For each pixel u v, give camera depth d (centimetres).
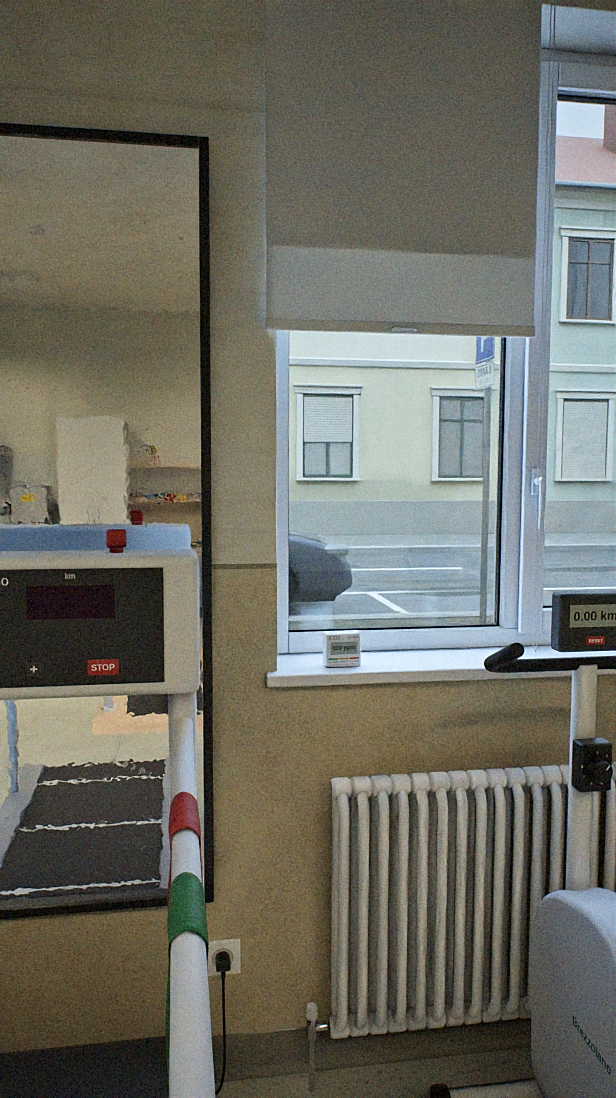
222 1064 191.4
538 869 186.0
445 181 180.2
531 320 186.0
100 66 168.7
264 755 186.9
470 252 182.4
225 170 174.4
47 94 167.5
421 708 191.9
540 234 202.4
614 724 200.3
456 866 183.8
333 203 176.7
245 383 179.0
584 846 165.8
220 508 180.5
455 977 185.7
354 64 175.1
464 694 193.3
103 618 132.9
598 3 184.1
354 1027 185.1
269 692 185.8
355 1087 188.4
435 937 184.7
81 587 131.8
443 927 183.5
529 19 180.3
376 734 190.7
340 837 178.1
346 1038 195.8
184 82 171.5
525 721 196.4
